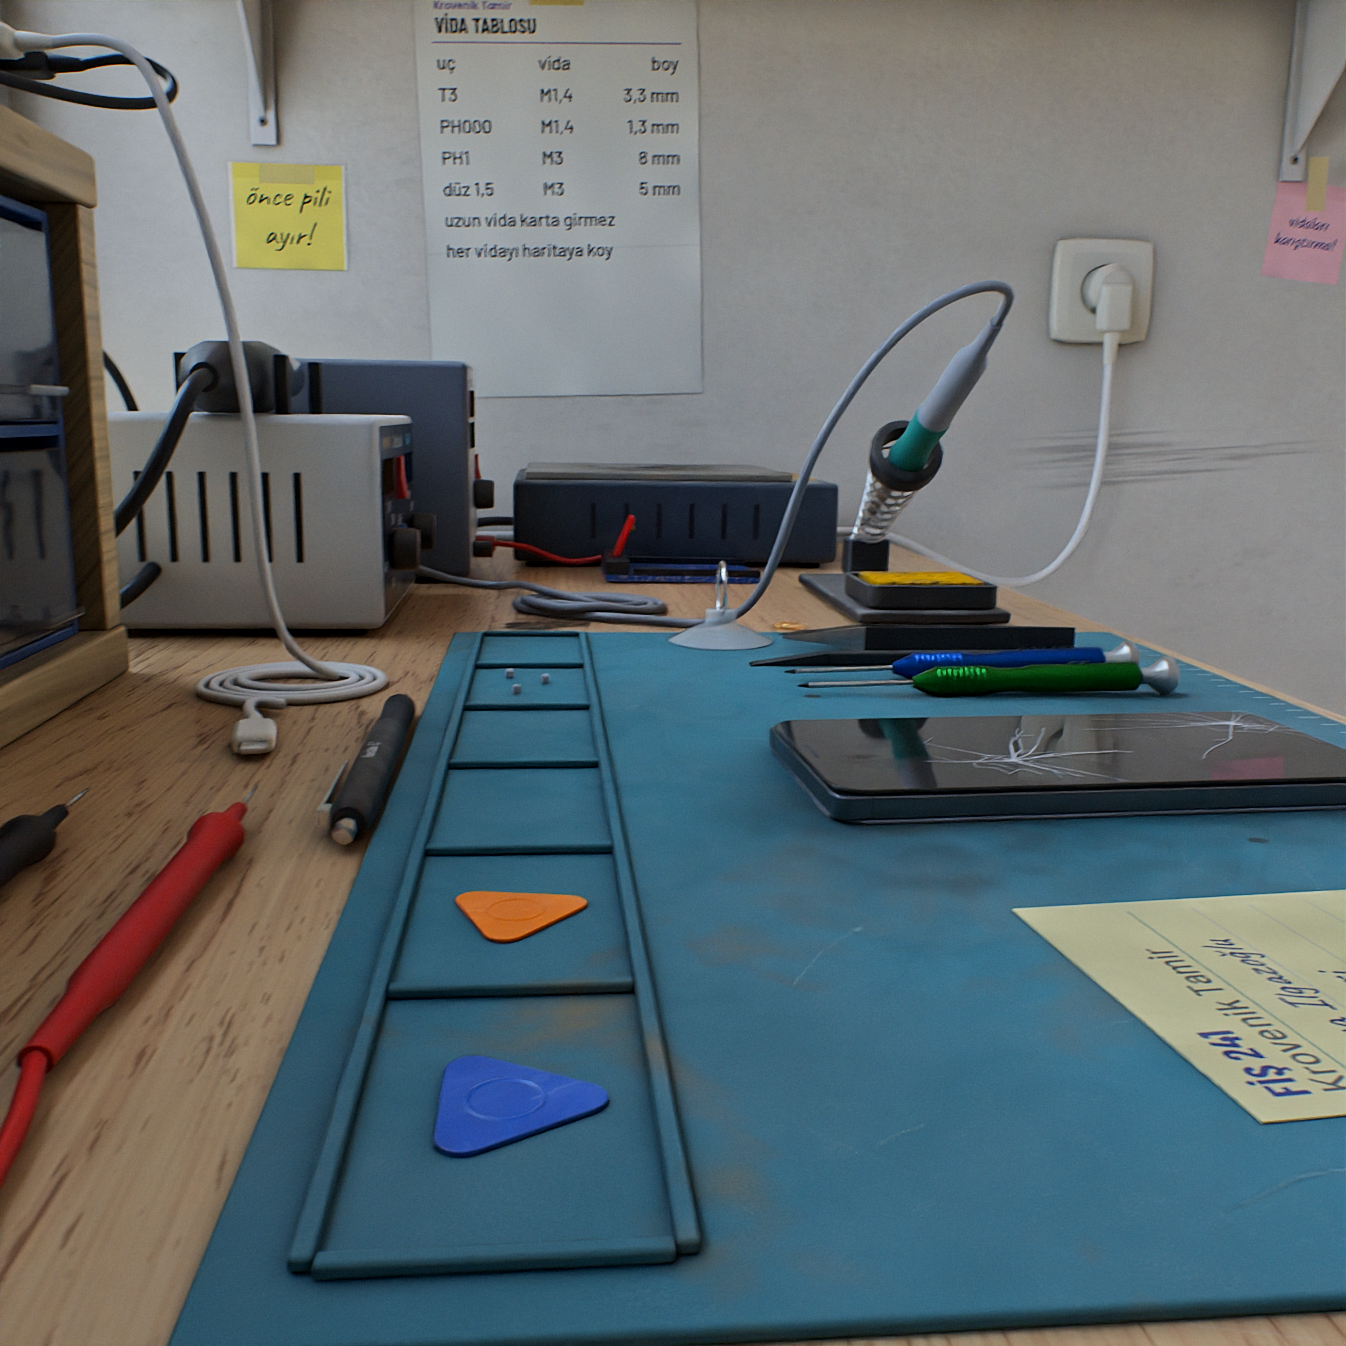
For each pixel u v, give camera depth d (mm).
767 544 841
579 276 1002
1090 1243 154
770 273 1016
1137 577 1094
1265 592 1108
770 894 264
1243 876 279
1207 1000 218
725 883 270
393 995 214
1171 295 1050
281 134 962
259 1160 168
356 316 992
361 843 299
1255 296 1056
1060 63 1005
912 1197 162
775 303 1021
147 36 940
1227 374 1067
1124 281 1012
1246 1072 194
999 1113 182
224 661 509
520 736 389
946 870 280
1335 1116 182
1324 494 1096
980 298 1035
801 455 1046
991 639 545
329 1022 206
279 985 225
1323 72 991
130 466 540
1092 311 1039
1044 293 1039
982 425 1056
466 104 969
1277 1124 181
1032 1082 191
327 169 969
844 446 1048
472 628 596
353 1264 145
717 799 329
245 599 555
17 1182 167
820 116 996
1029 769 329
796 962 231
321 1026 205
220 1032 207
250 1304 141
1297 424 1081
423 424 725
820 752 342
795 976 226
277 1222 155
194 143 957
